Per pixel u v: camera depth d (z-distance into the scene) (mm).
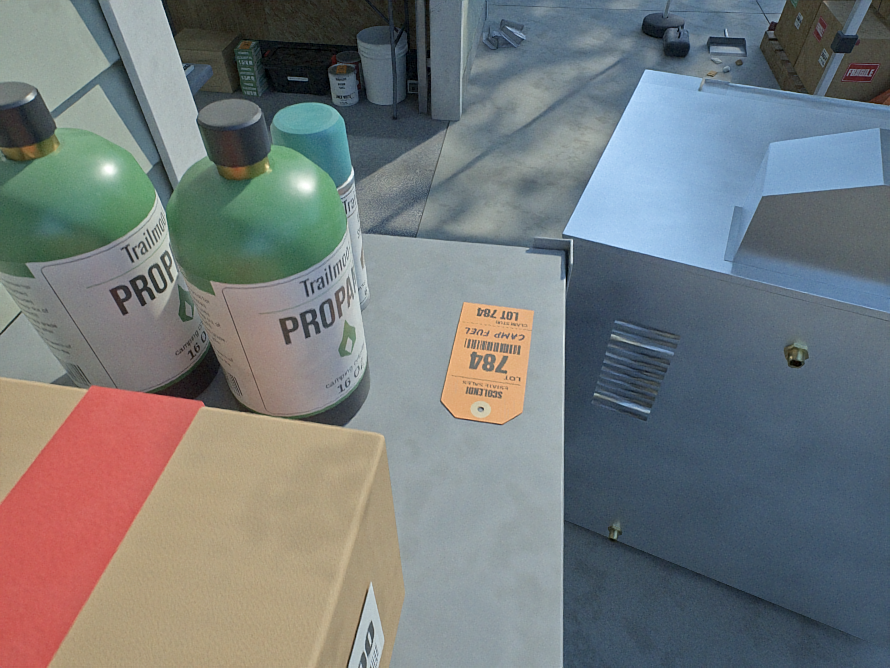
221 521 207
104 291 350
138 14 638
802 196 925
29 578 194
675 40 4200
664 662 1596
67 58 568
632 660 1599
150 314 378
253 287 314
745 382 1165
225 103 302
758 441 1255
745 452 1293
